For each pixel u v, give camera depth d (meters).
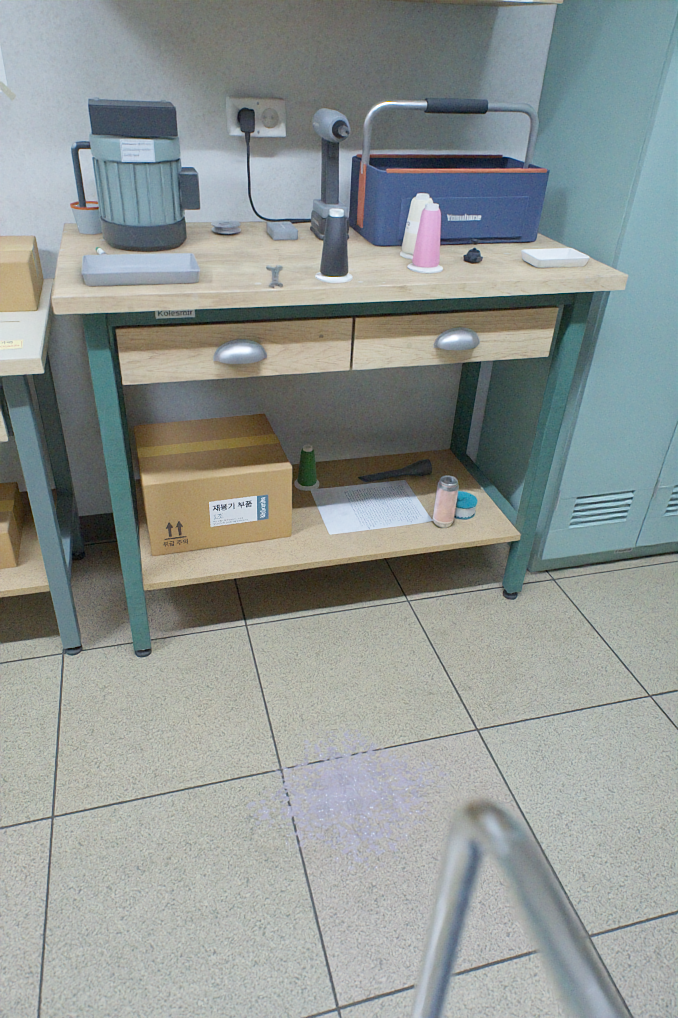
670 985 1.170
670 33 1.337
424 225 1.374
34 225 1.618
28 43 1.445
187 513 1.649
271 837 1.347
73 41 1.461
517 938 1.217
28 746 1.495
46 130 1.529
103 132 1.333
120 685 1.642
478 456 2.284
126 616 1.834
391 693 1.654
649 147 1.423
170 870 1.288
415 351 1.466
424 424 2.183
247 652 1.744
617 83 1.485
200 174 1.649
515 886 0.362
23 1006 1.108
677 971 1.188
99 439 1.933
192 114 1.582
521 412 1.994
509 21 1.649
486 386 2.167
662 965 1.194
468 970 1.174
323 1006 1.121
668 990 1.164
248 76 1.571
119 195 1.384
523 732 1.577
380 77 1.640
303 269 1.393
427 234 1.379
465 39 1.645
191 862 1.302
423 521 1.857
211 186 1.669
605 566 2.097
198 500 1.639
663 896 1.289
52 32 1.445
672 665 1.770
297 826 1.368
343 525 1.828
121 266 1.337
